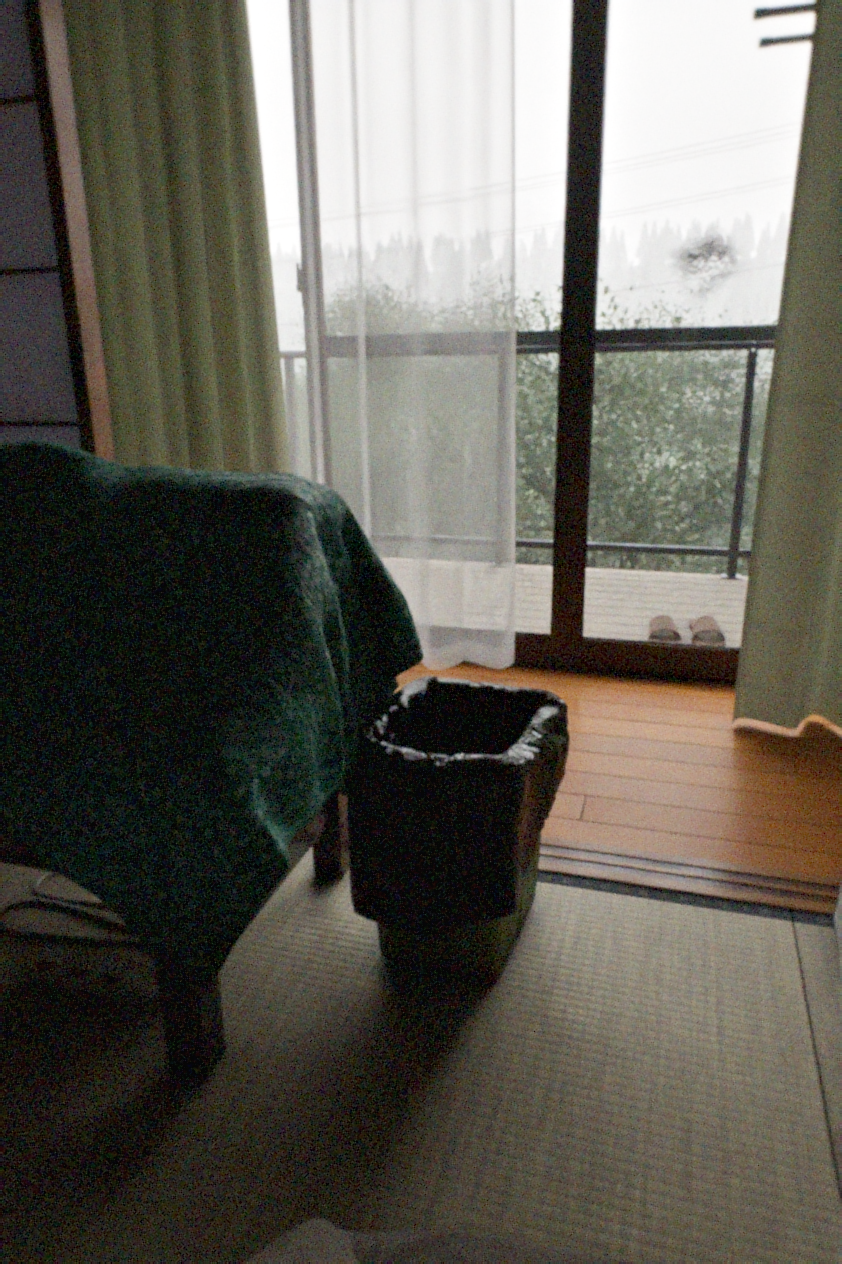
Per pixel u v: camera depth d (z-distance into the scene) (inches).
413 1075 40.04
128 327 83.87
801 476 70.33
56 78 51.61
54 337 57.27
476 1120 37.61
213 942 35.59
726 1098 38.53
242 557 39.70
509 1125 37.34
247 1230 32.99
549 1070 40.20
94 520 43.81
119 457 88.76
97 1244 32.55
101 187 82.73
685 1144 36.30
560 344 82.50
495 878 41.95
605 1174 35.02
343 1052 41.44
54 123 51.79
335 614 41.20
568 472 86.06
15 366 58.80
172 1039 39.54
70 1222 33.41
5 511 49.14
